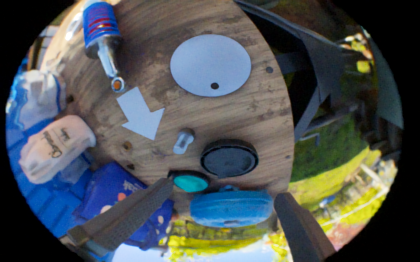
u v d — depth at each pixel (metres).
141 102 0.204
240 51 0.136
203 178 0.273
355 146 0.753
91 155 0.347
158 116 0.216
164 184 0.088
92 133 0.261
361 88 0.405
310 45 0.148
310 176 1.082
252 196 0.255
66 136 0.178
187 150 0.253
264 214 0.220
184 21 0.119
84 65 0.159
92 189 0.187
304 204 1.802
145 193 0.067
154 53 0.155
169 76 0.177
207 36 0.128
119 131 0.250
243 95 0.182
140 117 0.221
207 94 0.178
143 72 0.174
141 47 0.147
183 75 0.165
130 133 0.248
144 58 0.160
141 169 0.319
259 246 42.762
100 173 0.281
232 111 0.199
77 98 0.211
